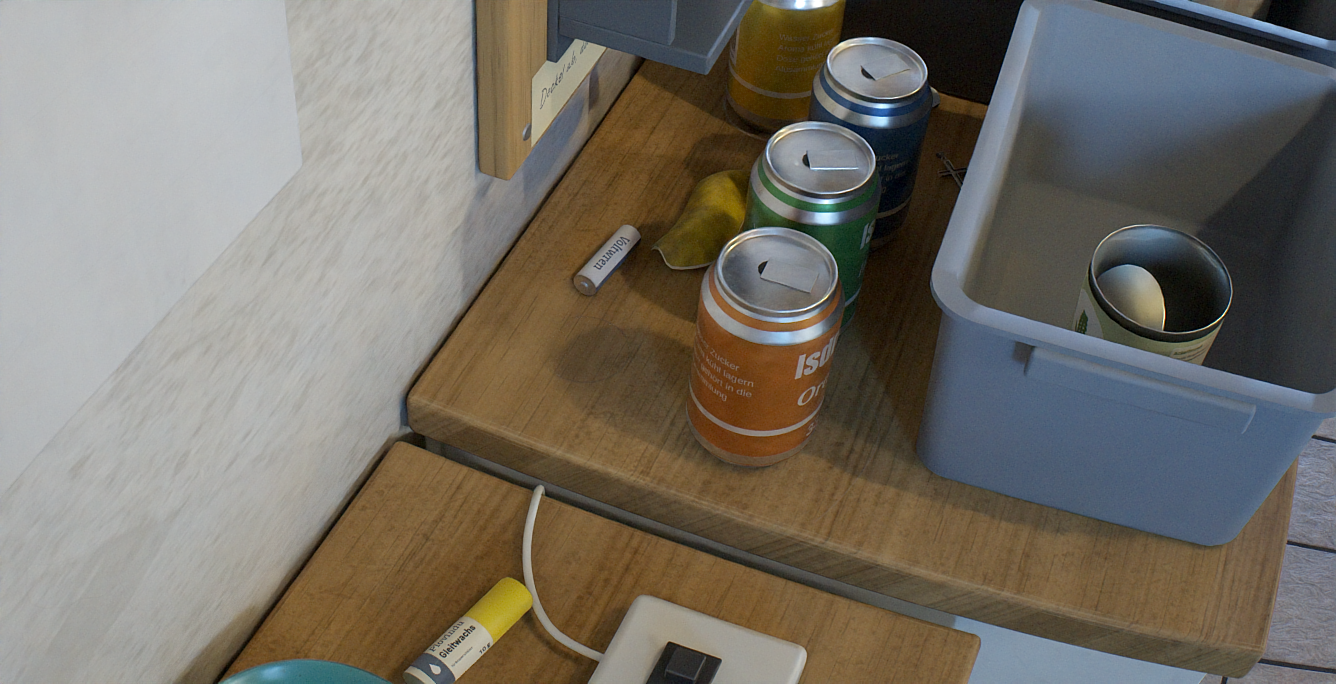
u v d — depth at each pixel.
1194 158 0.787
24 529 0.450
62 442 0.462
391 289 0.687
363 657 0.614
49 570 0.468
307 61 0.558
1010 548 0.633
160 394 0.515
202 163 0.337
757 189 0.704
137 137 0.310
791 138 0.719
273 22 0.351
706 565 0.658
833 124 0.723
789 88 0.865
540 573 0.656
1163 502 0.610
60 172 0.287
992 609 0.618
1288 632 1.445
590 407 0.718
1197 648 0.573
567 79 0.780
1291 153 0.755
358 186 0.627
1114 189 0.822
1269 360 0.692
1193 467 0.589
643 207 0.842
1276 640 1.439
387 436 0.730
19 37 0.265
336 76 0.583
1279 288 0.730
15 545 0.446
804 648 0.615
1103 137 0.810
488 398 0.723
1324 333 0.599
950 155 0.877
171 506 0.540
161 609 0.550
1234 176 0.779
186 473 0.546
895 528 0.648
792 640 0.619
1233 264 0.779
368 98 0.614
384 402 0.715
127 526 0.512
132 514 0.514
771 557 0.665
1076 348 0.572
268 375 0.591
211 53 0.329
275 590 0.649
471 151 0.736
